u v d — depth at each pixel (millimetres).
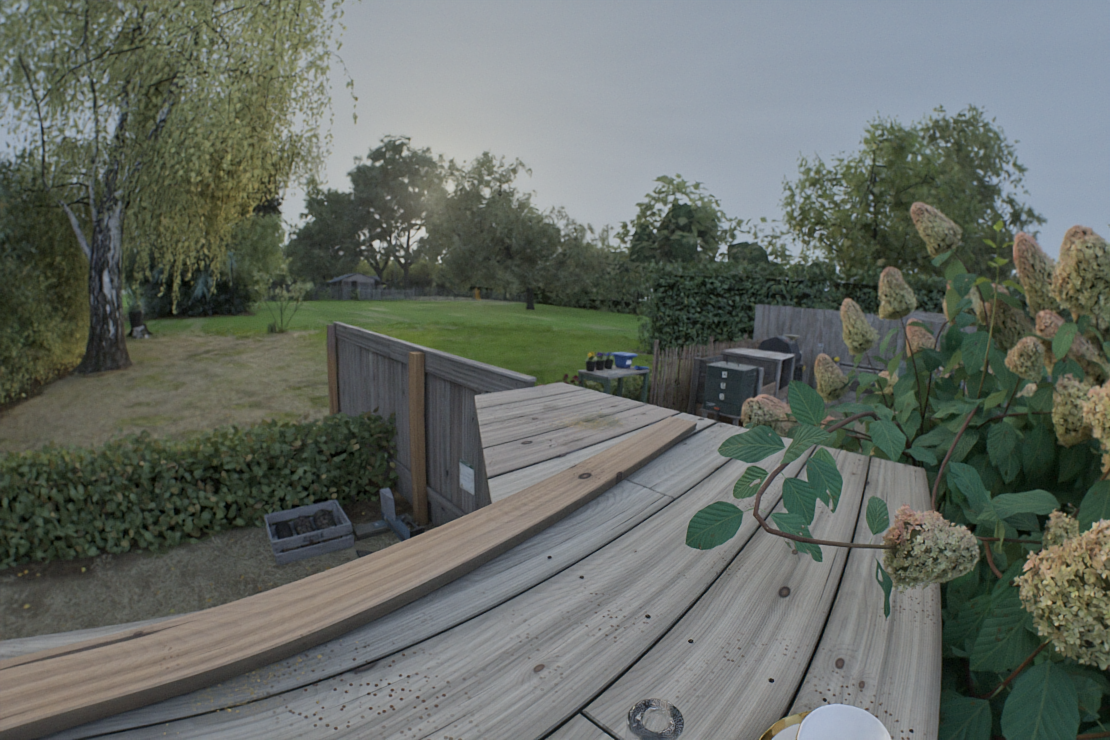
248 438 1947
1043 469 443
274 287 28835
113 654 181
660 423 1090
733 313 8968
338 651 313
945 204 7051
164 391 4131
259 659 261
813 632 339
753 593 425
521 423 1122
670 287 10354
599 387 4078
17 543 888
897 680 235
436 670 312
